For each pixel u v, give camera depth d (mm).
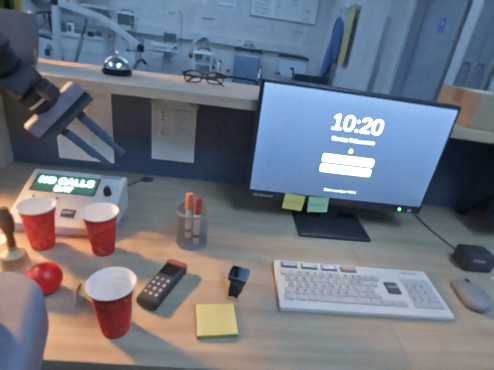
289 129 874
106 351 545
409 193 977
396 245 976
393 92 3248
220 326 612
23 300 391
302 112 855
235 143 1141
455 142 1169
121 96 1054
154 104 1069
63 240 788
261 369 555
